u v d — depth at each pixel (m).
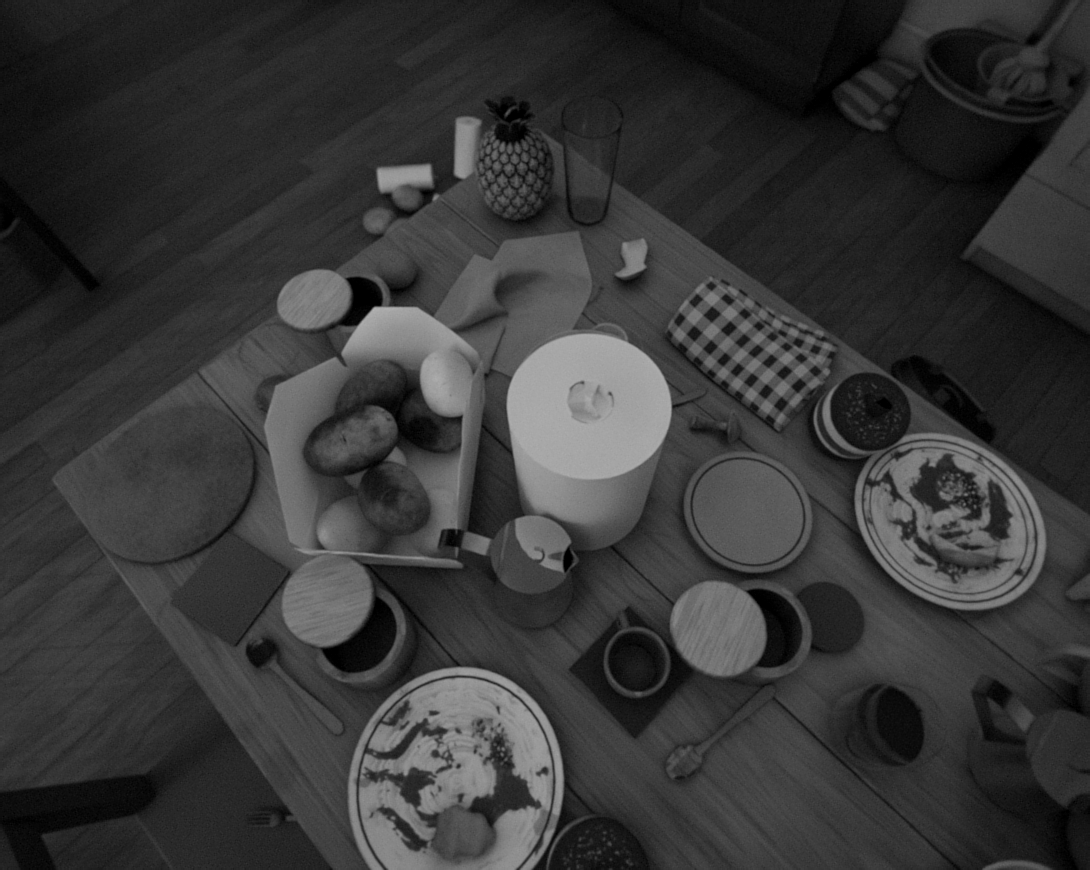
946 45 1.933
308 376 0.711
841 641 0.699
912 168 2.034
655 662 0.687
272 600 0.734
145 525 0.761
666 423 0.598
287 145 2.099
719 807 0.644
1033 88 1.773
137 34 2.347
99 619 1.468
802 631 0.654
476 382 0.713
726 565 0.728
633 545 0.758
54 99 2.204
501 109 0.855
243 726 0.678
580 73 2.233
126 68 2.268
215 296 1.846
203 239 1.936
